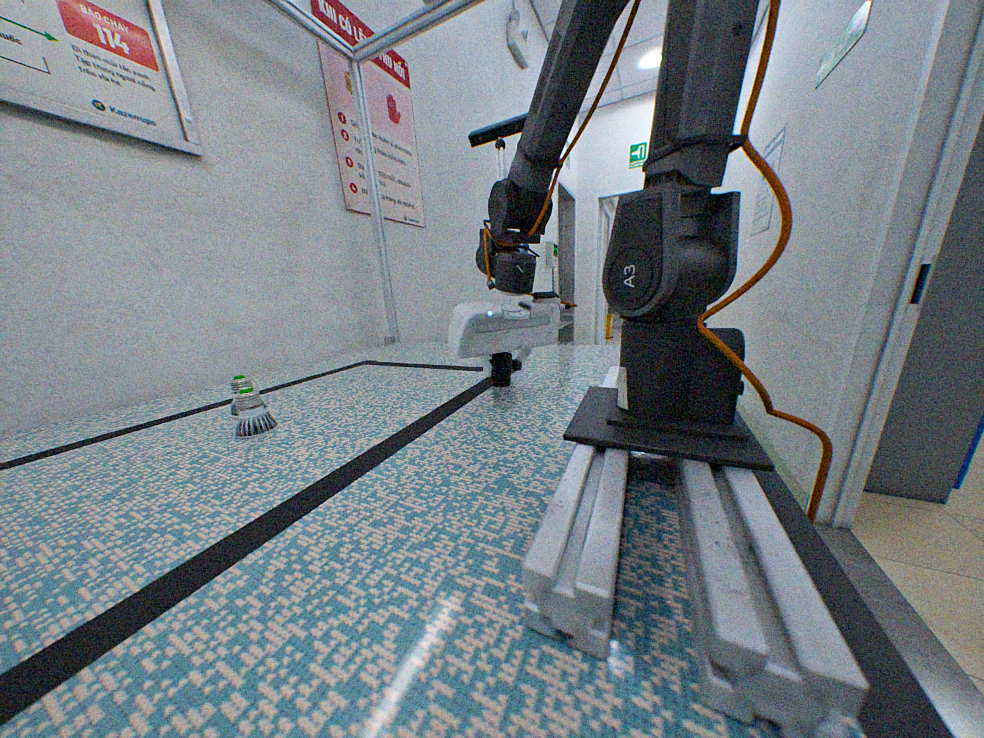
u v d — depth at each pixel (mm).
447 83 1441
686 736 115
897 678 130
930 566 1077
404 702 130
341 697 133
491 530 220
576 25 267
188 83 658
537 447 331
